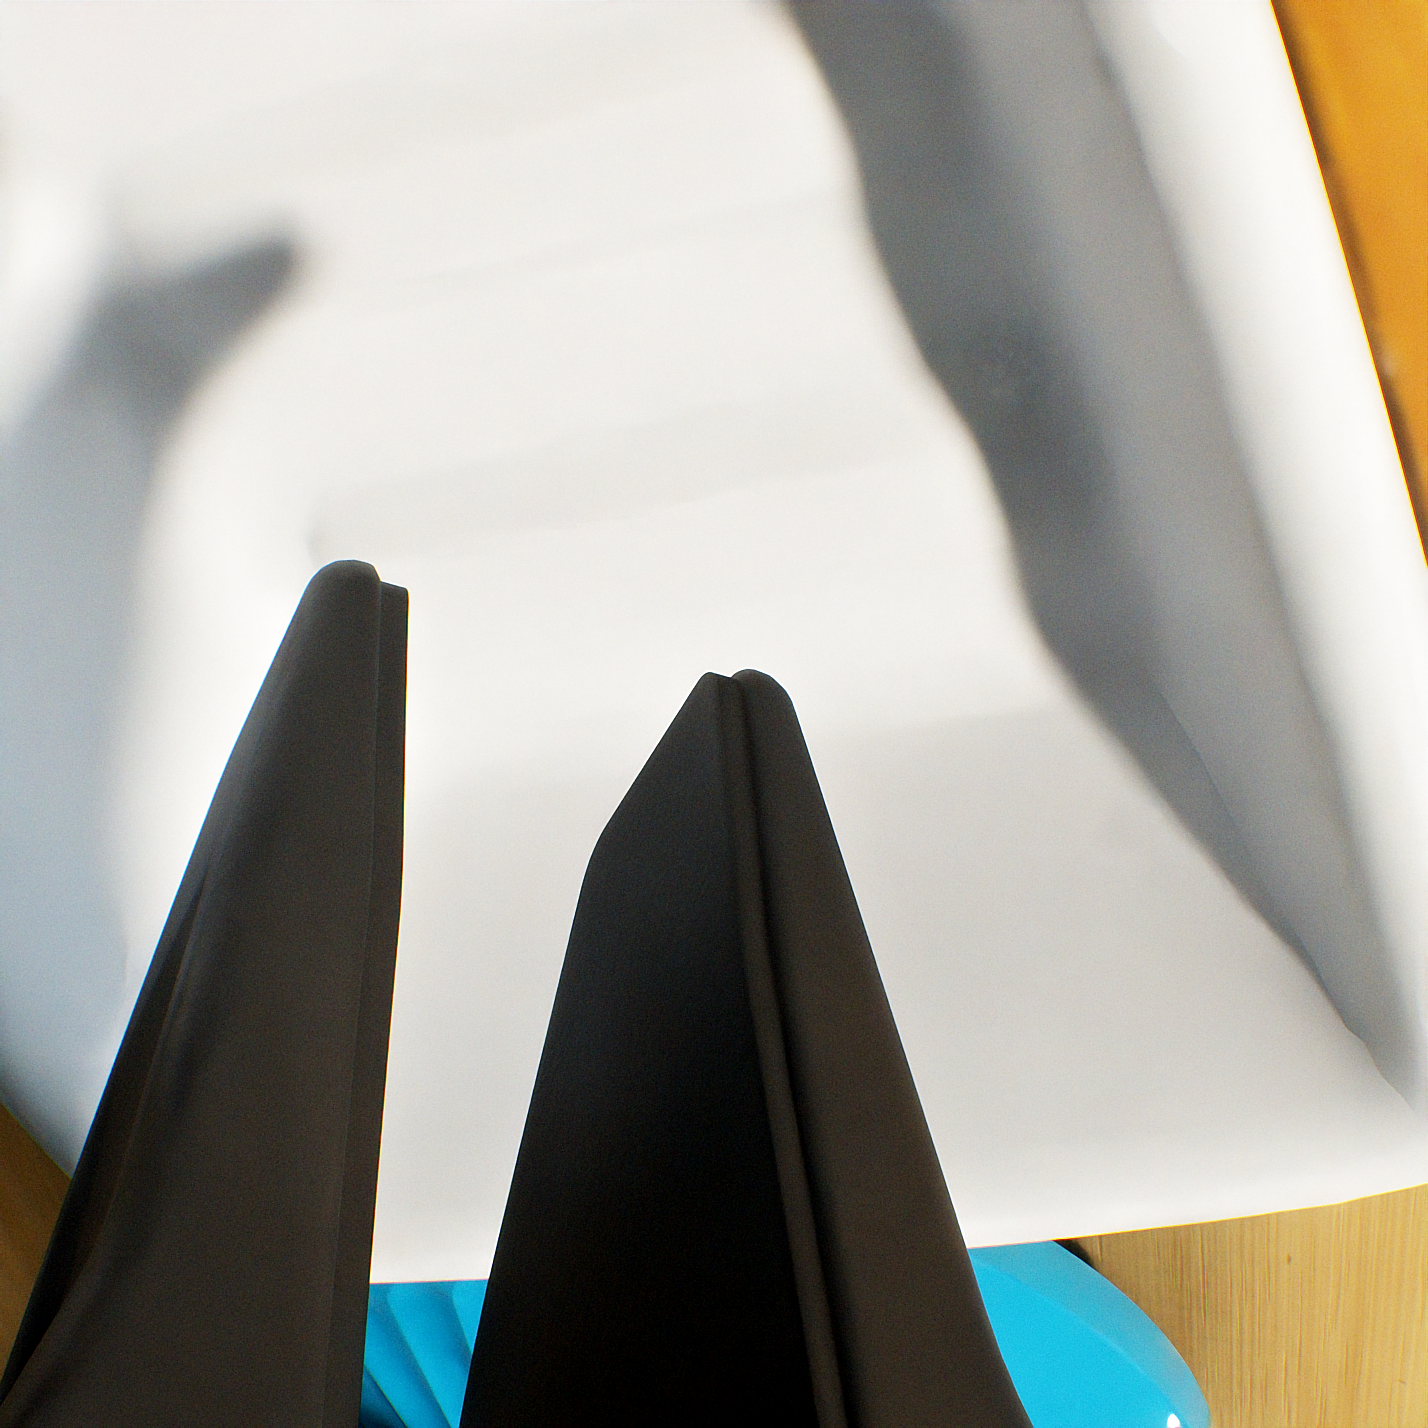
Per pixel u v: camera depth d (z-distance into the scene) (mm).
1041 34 92
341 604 81
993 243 121
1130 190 90
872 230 122
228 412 137
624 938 89
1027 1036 133
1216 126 84
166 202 125
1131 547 131
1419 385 106
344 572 82
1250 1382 226
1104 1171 129
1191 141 85
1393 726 102
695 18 114
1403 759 103
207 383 136
